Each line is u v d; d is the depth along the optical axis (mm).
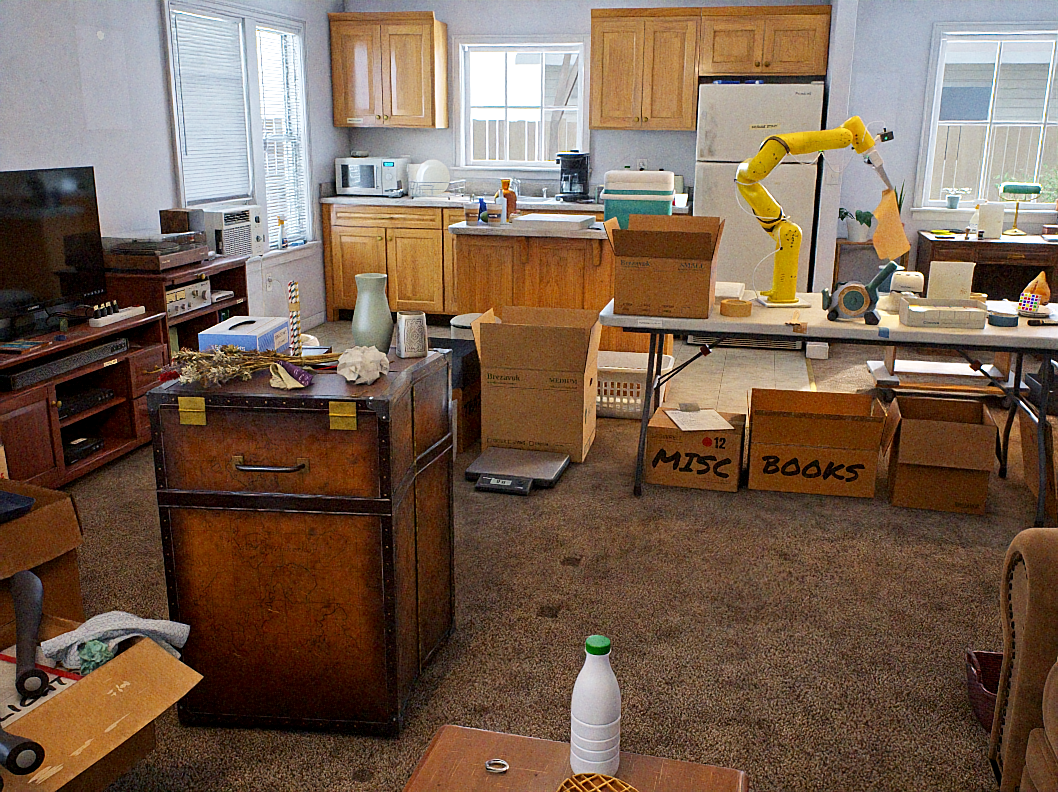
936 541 3587
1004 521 3774
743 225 6402
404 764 2313
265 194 6380
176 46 5377
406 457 2389
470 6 7179
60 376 3907
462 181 7527
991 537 3639
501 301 5400
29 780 1554
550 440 4377
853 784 2260
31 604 1936
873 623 2993
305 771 2292
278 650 2358
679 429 4037
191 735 2416
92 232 4394
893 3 6575
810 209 6286
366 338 2547
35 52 4316
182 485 2263
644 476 4225
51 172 4115
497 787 1633
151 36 5114
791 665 2758
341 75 7188
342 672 2360
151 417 2223
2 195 3858
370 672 2353
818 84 6094
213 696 2407
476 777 1657
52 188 4127
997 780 2139
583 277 5272
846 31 5867
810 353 6390
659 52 6669
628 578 3270
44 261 4110
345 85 7205
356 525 2254
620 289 3752
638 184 5071
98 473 4203
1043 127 6641
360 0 7342
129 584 3198
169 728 2441
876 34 6645
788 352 6556
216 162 5845
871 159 3864
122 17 4876
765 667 2743
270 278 6497
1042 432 3679
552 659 2773
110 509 3814
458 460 4403
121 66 4894
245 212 5916
